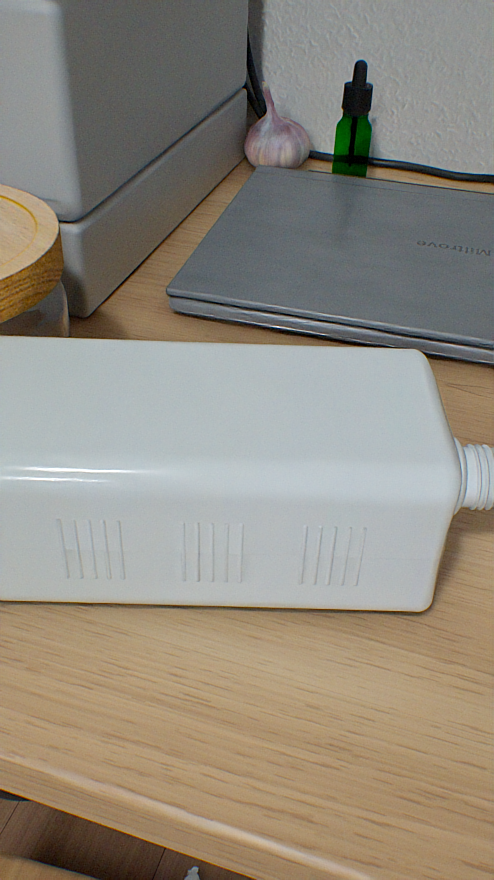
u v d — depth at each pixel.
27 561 0.295
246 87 0.702
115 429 0.288
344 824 0.253
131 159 0.495
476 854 0.248
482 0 0.627
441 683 0.295
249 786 0.262
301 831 0.251
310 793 0.261
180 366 0.321
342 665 0.300
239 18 0.620
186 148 0.575
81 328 0.479
